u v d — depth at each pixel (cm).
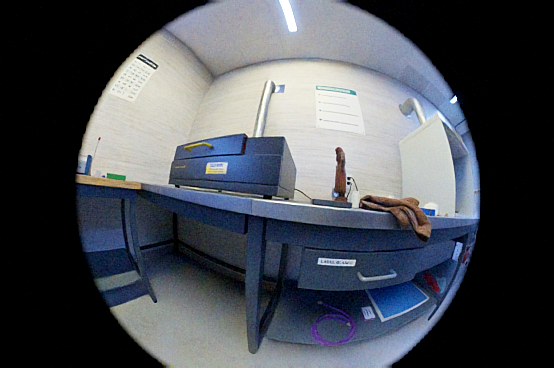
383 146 83.0
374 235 24.2
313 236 27.8
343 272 25.5
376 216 21.9
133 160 64.5
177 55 49.3
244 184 37.3
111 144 30.2
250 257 31.4
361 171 88.5
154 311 28.6
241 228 32.0
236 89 121.9
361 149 88.7
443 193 23.8
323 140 96.6
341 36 46.5
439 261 45.9
